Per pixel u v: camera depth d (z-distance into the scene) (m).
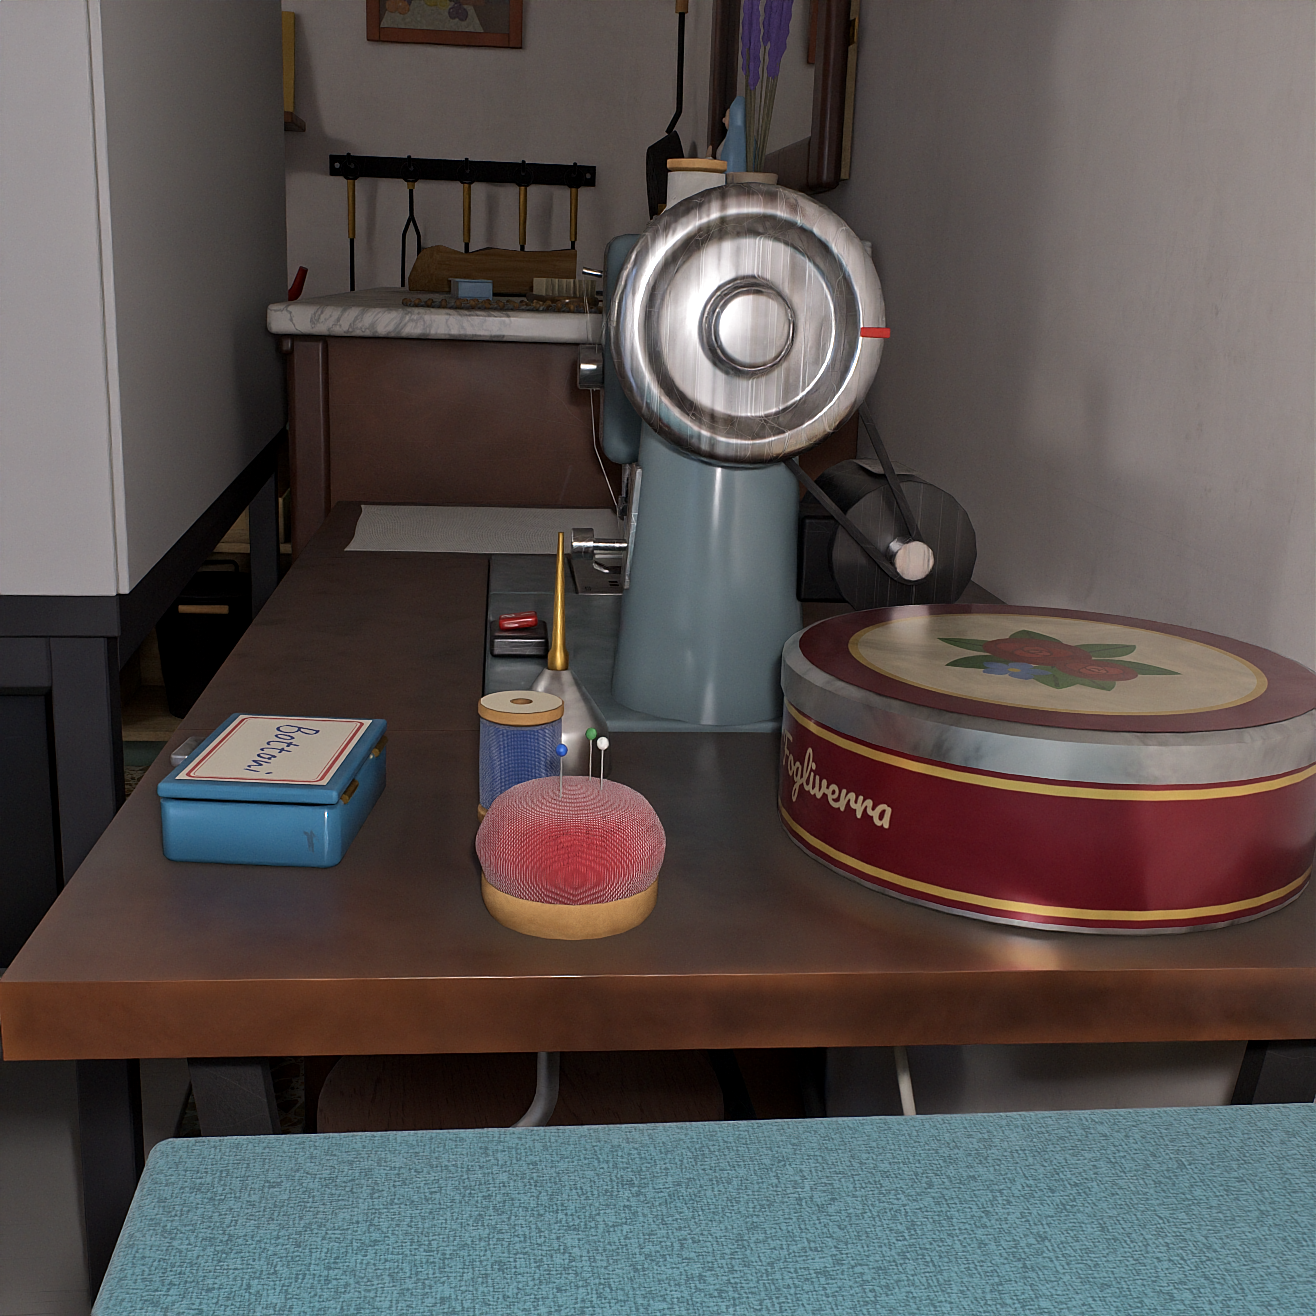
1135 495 0.804
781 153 1.649
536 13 2.976
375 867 0.509
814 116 1.473
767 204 0.593
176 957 0.439
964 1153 0.359
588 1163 0.350
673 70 3.026
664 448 0.664
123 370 0.849
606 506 1.310
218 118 1.222
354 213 2.992
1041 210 0.949
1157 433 0.778
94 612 0.864
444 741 0.647
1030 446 0.964
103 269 0.820
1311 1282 0.317
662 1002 0.441
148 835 0.530
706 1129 0.365
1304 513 0.635
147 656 3.191
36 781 1.547
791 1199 0.339
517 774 0.541
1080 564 0.879
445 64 2.983
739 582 0.665
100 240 0.817
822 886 0.507
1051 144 0.932
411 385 1.315
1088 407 0.869
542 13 2.977
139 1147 0.977
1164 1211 0.339
